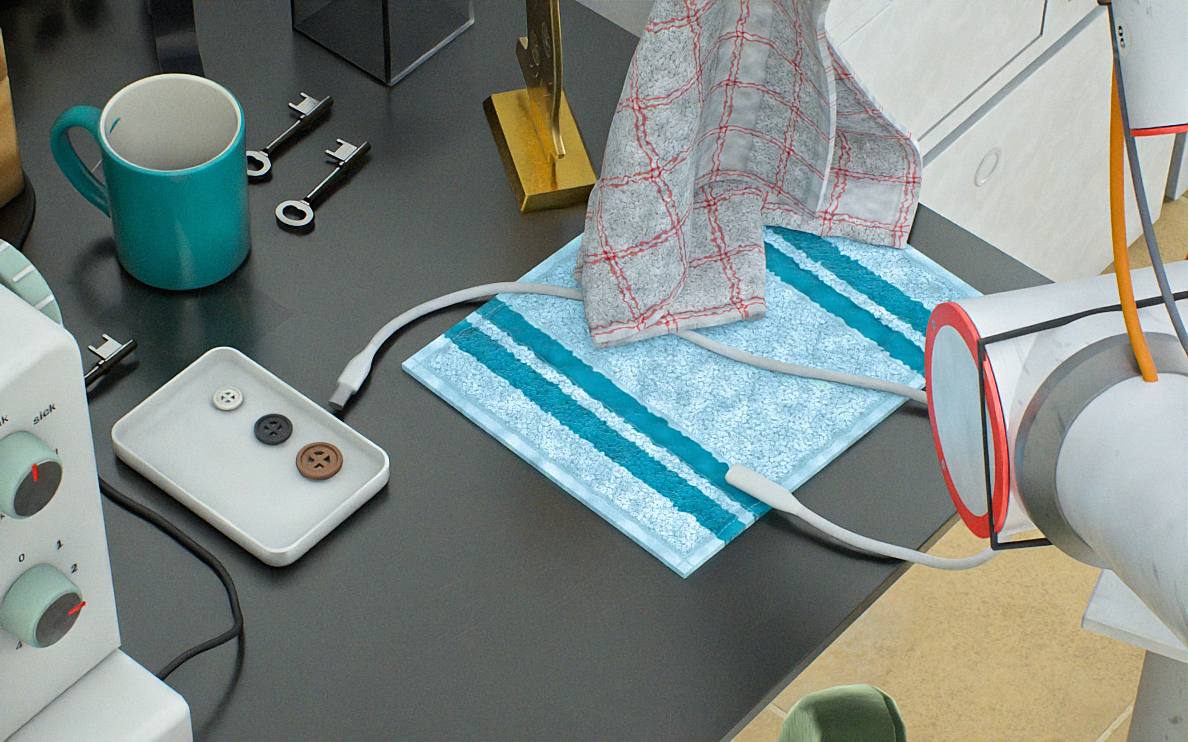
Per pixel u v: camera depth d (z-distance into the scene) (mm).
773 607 1771
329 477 1819
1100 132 2751
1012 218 2696
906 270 1930
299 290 1918
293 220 1955
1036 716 2622
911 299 1915
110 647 1664
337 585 1776
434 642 1752
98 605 1636
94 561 1613
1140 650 2666
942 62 2442
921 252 1946
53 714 1649
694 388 1867
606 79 2038
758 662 1747
